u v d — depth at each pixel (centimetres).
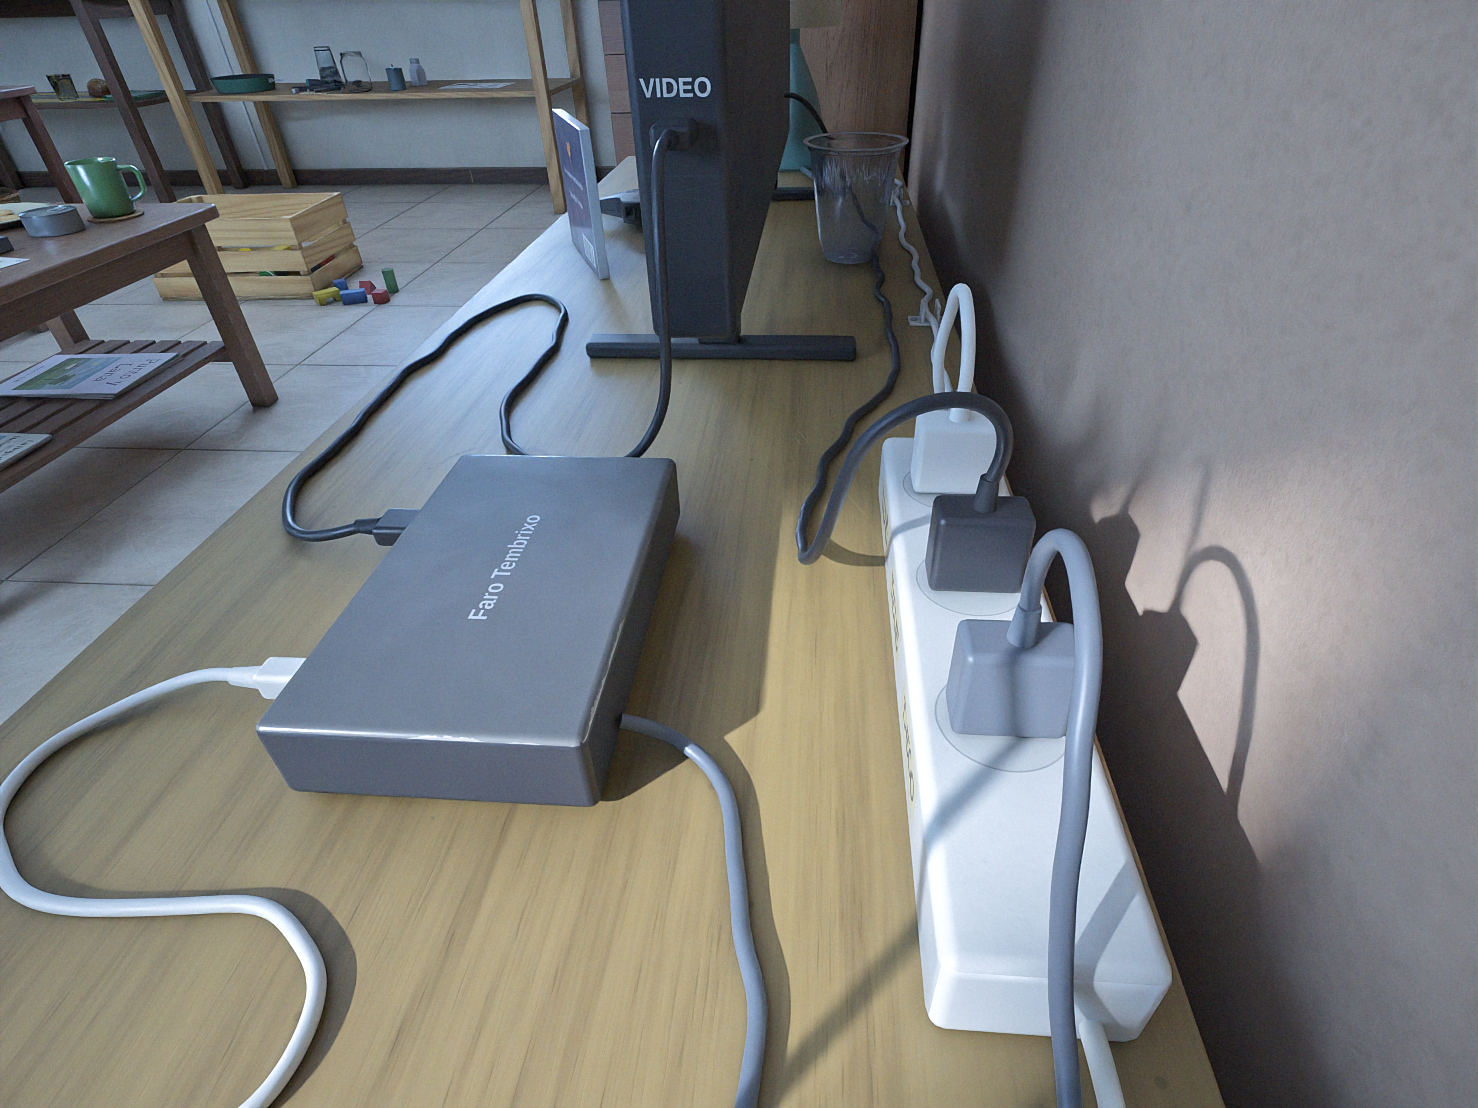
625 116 309.0
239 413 180.1
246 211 260.7
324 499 42.9
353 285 254.9
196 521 143.9
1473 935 17.0
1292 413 24.1
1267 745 24.9
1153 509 33.8
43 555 136.3
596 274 73.9
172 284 242.5
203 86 354.6
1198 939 28.9
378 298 238.2
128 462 162.5
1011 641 22.5
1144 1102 19.4
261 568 38.0
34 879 24.9
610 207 88.0
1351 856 20.9
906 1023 20.9
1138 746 34.6
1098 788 22.5
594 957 22.5
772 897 23.9
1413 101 19.5
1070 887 16.7
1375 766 20.1
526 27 287.4
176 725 30.0
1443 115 18.6
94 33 301.2
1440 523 18.3
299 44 349.0
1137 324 36.2
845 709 29.9
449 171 375.5
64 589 128.4
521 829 26.0
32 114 242.0
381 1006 21.6
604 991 21.8
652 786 27.2
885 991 21.6
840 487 28.0
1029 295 55.2
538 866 24.9
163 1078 20.3
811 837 25.5
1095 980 18.5
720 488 43.0
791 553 38.0
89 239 140.3
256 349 177.6
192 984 22.2
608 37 293.6
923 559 31.5
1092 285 42.4
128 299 248.4
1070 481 45.0
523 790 25.7
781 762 28.0
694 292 44.0
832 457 45.0
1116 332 38.7
